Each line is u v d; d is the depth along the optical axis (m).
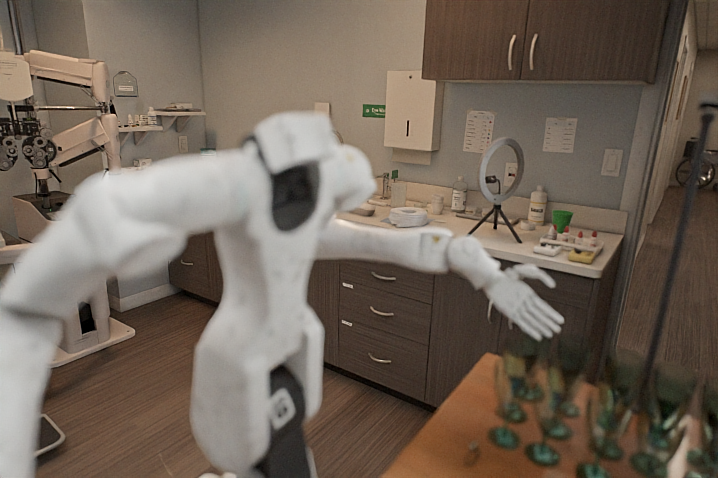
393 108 2.475
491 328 1.921
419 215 2.072
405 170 2.636
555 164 2.185
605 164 2.065
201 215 0.607
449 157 2.471
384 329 2.236
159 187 0.569
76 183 3.194
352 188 0.893
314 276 2.417
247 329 0.784
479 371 1.294
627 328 3.222
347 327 2.367
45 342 0.657
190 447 2.017
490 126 2.314
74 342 2.628
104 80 2.420
